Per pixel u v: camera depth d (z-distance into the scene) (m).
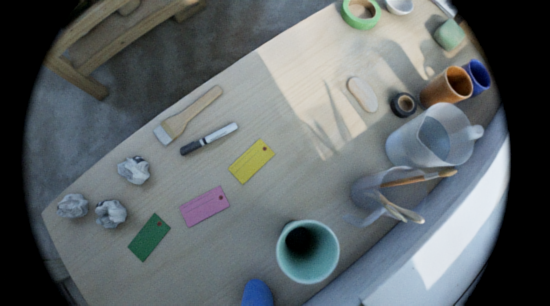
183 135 0.477
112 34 1.137
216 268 0.433
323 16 0.529
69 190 0.455
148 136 0.476
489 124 0.488
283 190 0.459
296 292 0.427
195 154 0.470
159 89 1.454
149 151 0.471
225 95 0.492
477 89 0.424
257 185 0.460
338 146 0.475
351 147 0.475
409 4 0.510
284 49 0.512
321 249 0.344
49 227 0.440
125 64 1.488
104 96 1.434
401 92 0.476
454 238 0.309
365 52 0.513
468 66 0.420
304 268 0.329
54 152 1.381
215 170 0.465
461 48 0.524
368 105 0.484
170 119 0.474
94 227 0.443
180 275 0.430
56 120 1.420
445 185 0.437
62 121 1.418
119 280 0.426
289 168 0.467
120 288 0.423
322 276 0.301
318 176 0.464
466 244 0.307
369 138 0.478
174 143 0.474
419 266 0.303
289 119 0.484
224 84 0.496
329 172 0.466
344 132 0.480
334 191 0.459
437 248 0.307
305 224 0.327
